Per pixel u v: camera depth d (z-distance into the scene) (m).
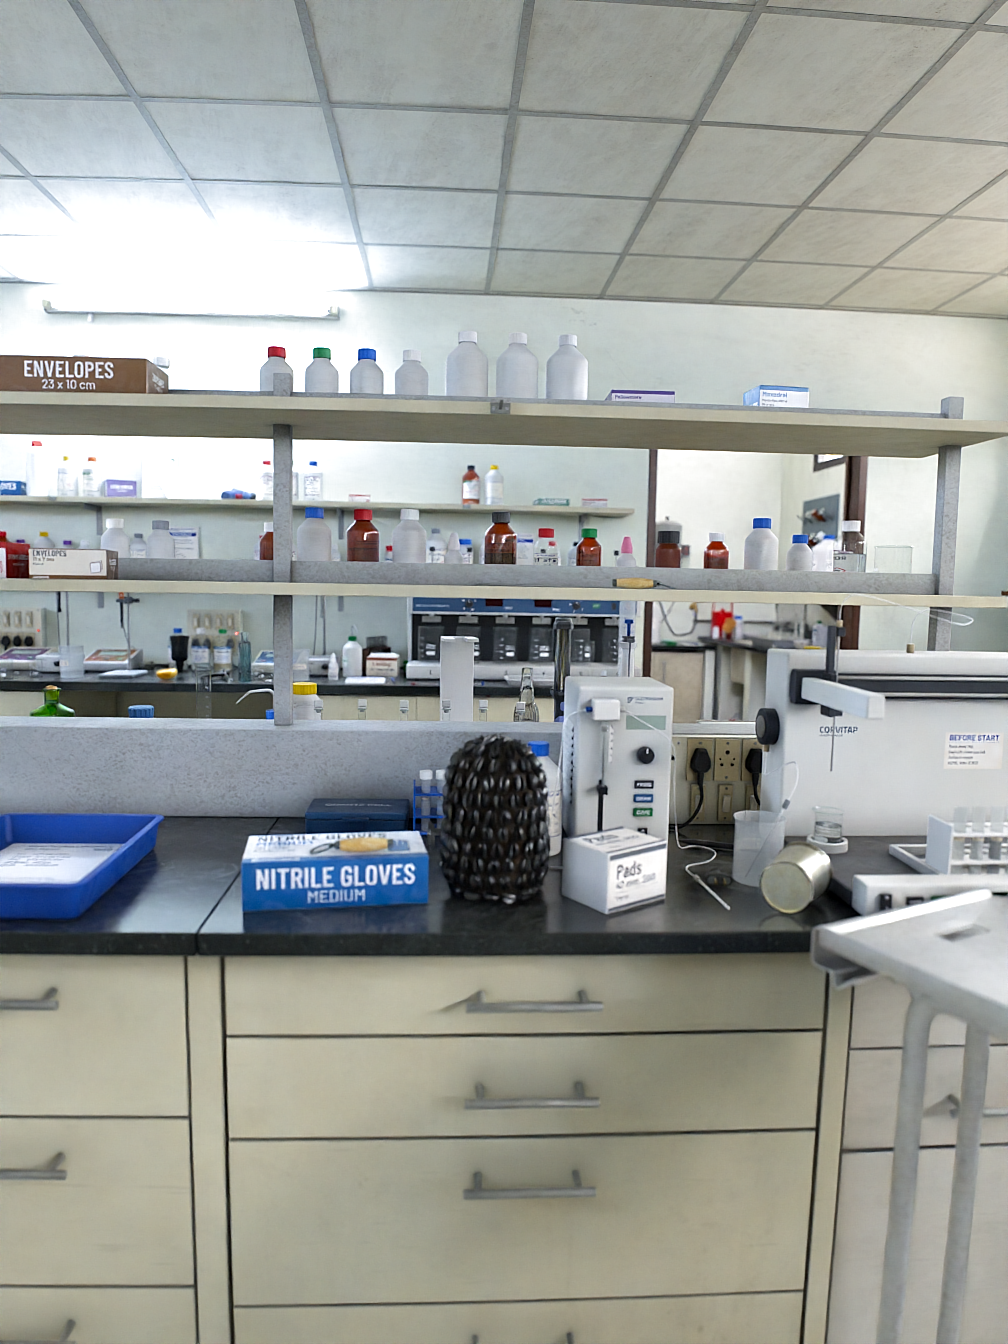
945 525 1.672
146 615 3.971
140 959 1.102
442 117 2.409
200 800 1.599
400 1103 1.139
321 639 4.024
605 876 1.162
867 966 0.898
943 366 4.062
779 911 1.175
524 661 3.790
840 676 1.404
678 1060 1.154
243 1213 1.142
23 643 3.890
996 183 2.701
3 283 3.802
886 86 2.194
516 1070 1.143
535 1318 1.179
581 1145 1.158
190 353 3.874
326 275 3.698
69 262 3.558
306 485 3.827
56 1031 1.105
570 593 1.500
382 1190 1.149
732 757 1.600
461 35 2.035
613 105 2.329
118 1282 1.142
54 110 2.376
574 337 1.687
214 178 2.797
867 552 4.125
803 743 1.428
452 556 1.733
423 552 1.696
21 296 3.811
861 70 2.129
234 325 3.873
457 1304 1.172
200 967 1.108
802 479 6.814
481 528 4.017
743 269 3.526
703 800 1.601
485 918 1.142
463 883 1.193
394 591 1.483
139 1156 1.127
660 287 3.773
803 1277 1.196
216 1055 1.120
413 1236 1.158
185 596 3.973
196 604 3.979
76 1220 1.131
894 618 4.162
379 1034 1.139
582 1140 1.158
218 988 1.111
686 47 2.061
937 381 4.067
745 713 6.241
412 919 1.134
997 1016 0.773
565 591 1.499
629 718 1.388
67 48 2.088
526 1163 1.157
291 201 2.968
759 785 1.605
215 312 3.828
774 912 1.179
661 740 1.394
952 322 4.045
